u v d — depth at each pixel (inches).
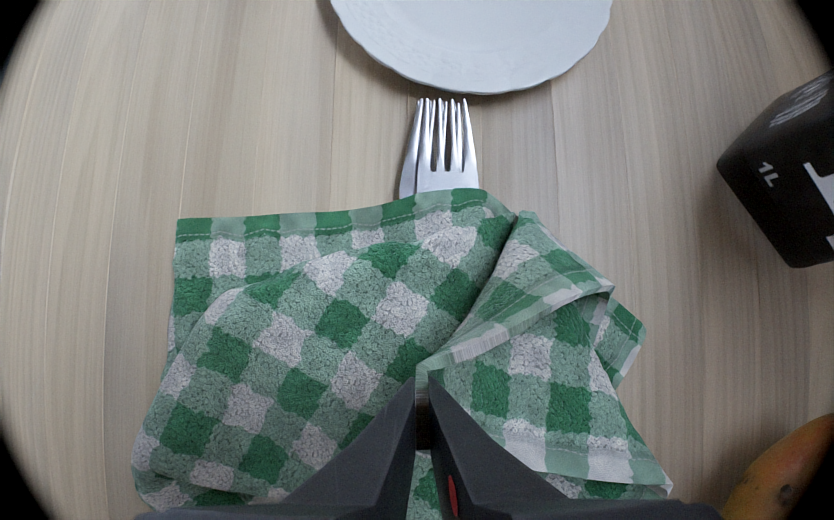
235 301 6.47
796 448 6.06
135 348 7.76
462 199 7.63
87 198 8.12
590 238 8.30
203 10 8.76
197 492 6.79
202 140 8.35
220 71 8.56
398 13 8.58
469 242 6.67
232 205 8.19
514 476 2.75
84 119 8.35
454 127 7.96
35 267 7.89
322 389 6.54
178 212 8.14
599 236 8.31
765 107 8.86
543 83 8.72
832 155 5.79
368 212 7.99
